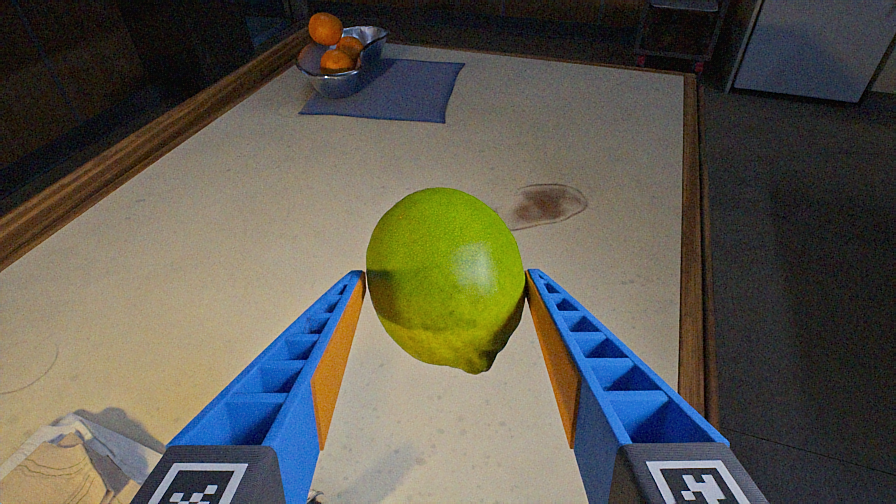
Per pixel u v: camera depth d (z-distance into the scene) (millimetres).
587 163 671
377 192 635
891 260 1575
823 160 2015
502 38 3137
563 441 383
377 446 384
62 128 2150
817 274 1539
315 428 115
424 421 399
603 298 491
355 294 163
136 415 409
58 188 608
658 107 787
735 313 1434
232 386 107
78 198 635
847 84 2256
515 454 376
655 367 430
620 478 86
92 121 2271
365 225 586
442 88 855
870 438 1141
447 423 397
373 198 625
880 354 1312
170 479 80
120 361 450
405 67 929
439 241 159
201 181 666
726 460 83
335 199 626
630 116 767
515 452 378
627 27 2951
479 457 376
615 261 529
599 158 680
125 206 629
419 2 3290
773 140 2140
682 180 640
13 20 1881
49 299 510
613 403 102
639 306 482
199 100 788
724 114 2324
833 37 2161
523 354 444
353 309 159
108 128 2353
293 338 130
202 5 2244
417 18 3365
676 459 84
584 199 612
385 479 365
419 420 400
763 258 1599
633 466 83
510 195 622
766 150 2082
